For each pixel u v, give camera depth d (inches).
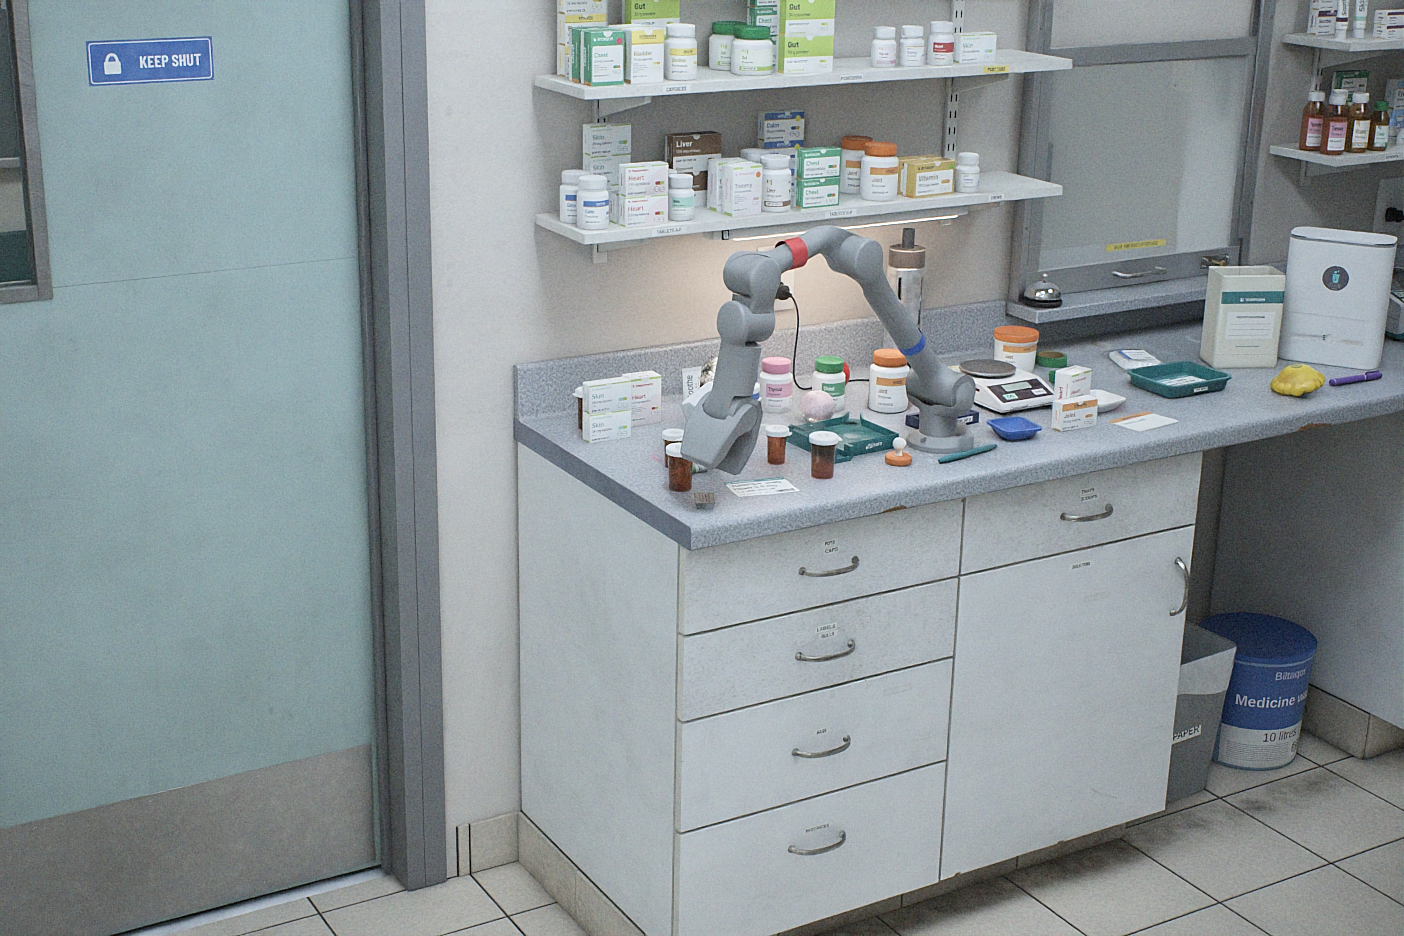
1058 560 133.99
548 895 142.69
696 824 124.07
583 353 137.92
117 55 119.29
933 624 129.69
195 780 135.97
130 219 122.56
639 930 130.62
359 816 143.61
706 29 135.58
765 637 122.61
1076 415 135.75
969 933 138.79
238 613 134.04
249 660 135.48
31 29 116.33
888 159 137.90
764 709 124.25
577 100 132.04
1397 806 157.96
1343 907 142.99
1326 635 167.29
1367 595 162.69
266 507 132.87
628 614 125.32
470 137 128.79
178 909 138.11
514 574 140.20
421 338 130.60
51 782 130.55
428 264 129.33
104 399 124.98
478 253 131.50
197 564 131.47
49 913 133.13
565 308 136.14
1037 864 148.13
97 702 130.61
